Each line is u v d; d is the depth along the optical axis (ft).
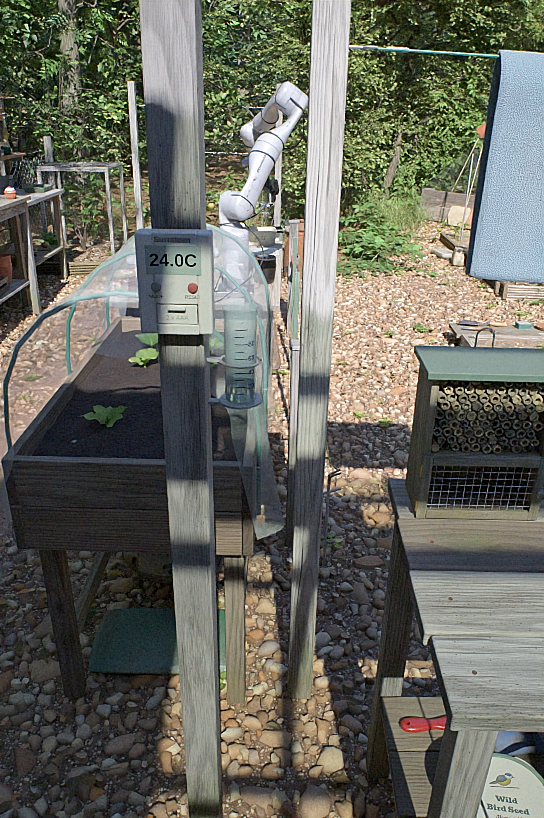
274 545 7.319
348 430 9.998
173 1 2.214
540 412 3.371
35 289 14.760
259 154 7.091
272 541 7.424
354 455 9.352
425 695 5.496
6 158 15.837
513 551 3.242
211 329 2.625
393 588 3.978
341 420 10.335
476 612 2.842
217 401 2.950
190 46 2.273
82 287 5.275
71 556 7.097
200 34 2.374
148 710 5.335
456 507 3.524
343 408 10.699
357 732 5.147
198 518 3.126
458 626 2.762
